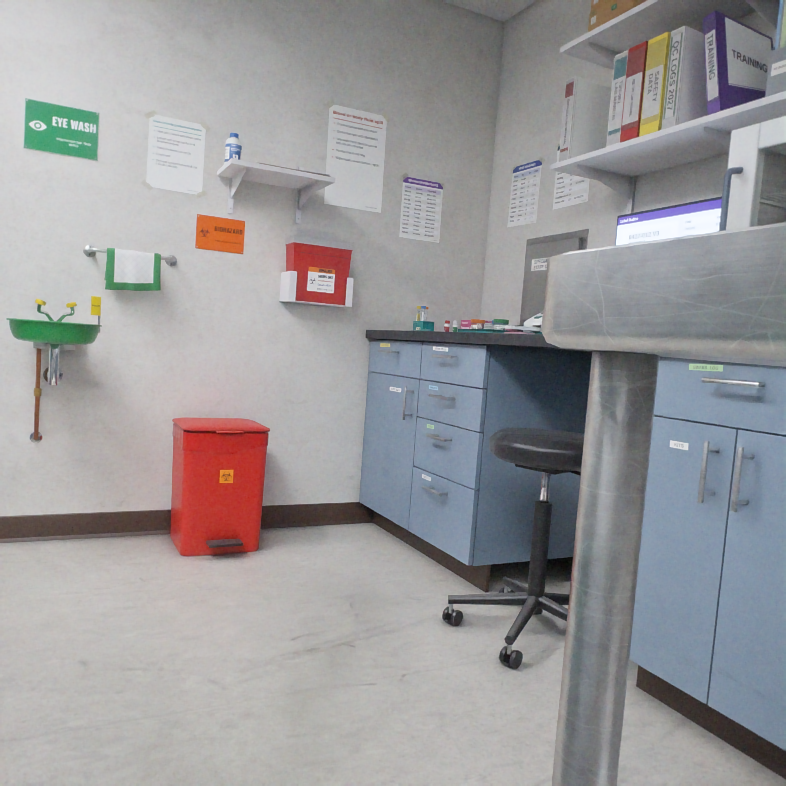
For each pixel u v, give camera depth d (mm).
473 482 2370
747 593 1438
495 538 2422
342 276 2967
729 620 1474
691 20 2201
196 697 1588
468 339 2382
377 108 3089
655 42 2106
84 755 1345
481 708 1632
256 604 2166
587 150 2499
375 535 3051
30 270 2544
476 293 3417
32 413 2593
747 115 1852
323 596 2275
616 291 228
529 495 2471
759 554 1417
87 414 2678
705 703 1520
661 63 2083
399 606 2236
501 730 1543
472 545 2383
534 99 3109
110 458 2731
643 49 2142
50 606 2036
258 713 1540
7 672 1638
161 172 2711
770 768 1464
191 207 2775
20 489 2600
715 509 1513
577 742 264
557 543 2551
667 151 2213
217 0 2743
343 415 3161
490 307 3365
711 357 235
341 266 2960
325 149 3000
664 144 2145
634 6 2318
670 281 208
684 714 1663
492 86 3342
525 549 2486
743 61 1975
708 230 2046
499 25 3326
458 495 2453
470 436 2396
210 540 2593
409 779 1344
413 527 2742
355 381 3171
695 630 1549
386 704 1619
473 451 2376
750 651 1428
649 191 2490
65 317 2611
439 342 2741
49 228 2558
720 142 1995
